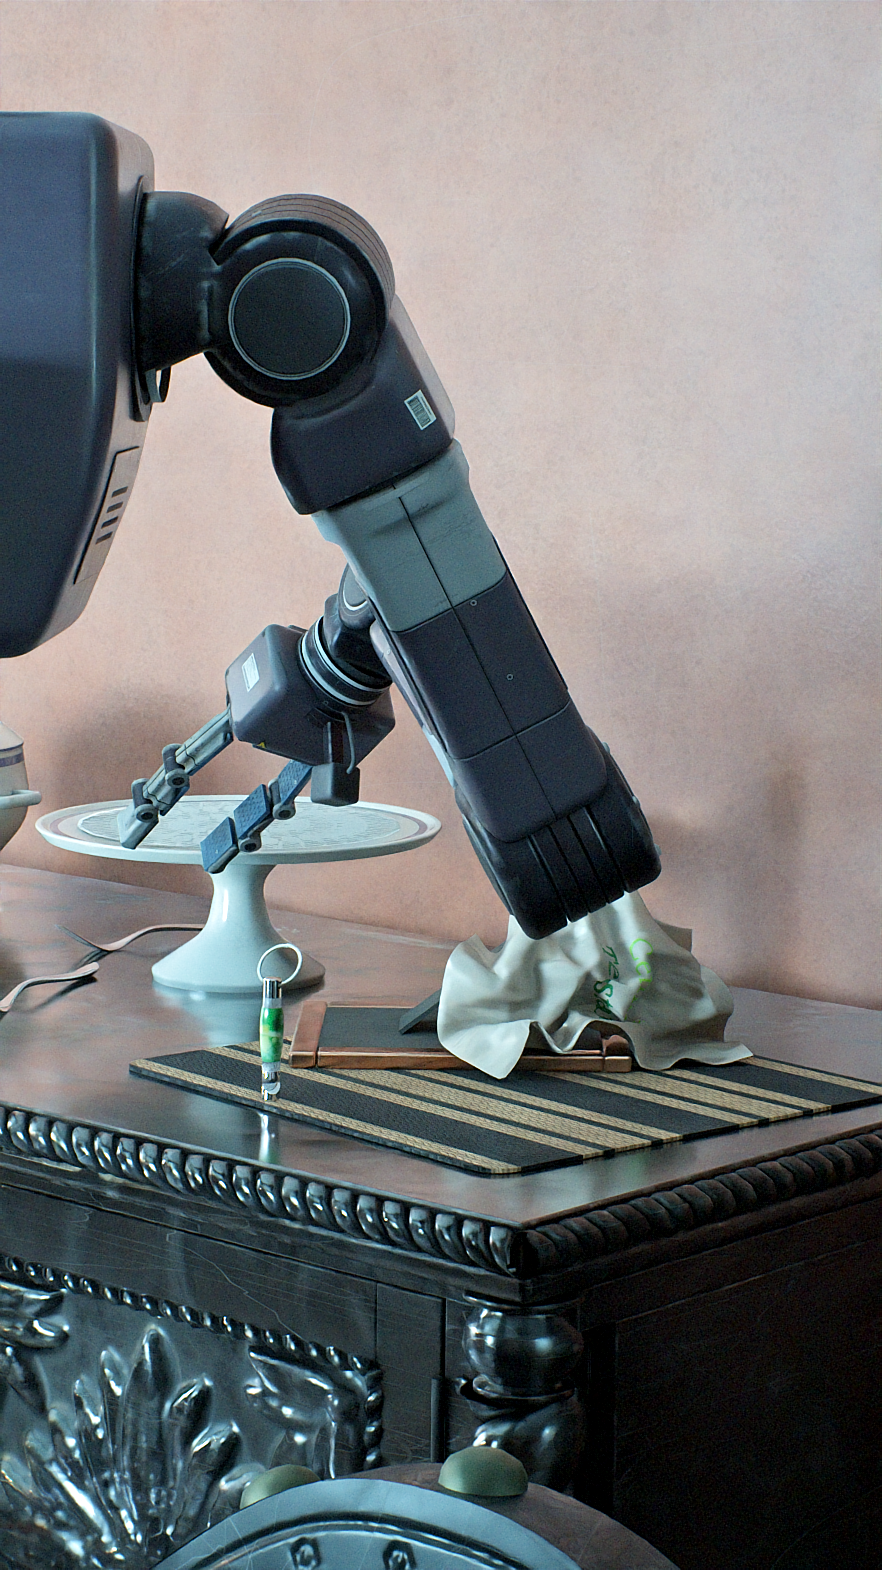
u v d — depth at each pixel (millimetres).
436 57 2737
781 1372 2058
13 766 2829
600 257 2644
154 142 2959
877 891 2526
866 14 2462
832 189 2495
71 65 3020
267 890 2952
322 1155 1998
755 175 2540
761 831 2592
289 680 2191
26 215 1686
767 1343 2044
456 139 2731
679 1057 2229
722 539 2591
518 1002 2216
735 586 2587
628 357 2635
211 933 2522
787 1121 2097
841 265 2496
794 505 2544
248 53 2875
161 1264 2139
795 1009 2443
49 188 1684
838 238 2496
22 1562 2250
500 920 2777
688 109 2575
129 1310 2177
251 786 2953
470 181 2725
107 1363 2188
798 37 2503
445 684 1836
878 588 2501
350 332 1761
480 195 2719
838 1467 2113
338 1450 2046
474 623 1829
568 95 2651
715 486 2591
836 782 2542
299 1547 959
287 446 1785
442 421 1790
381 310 1767
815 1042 2330
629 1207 1909
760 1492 2054
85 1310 2205
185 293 1753
